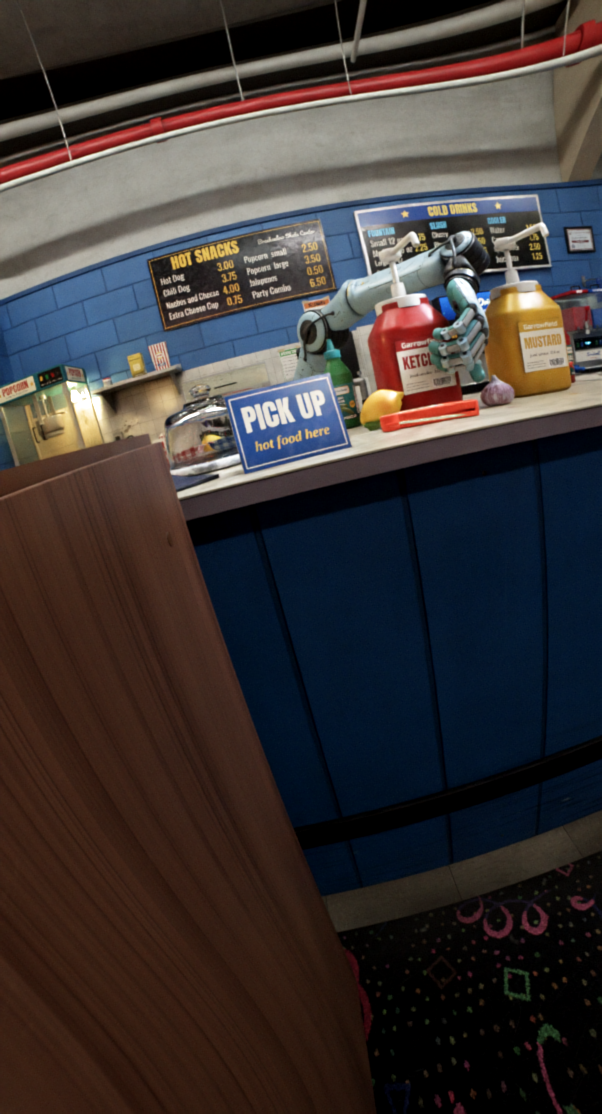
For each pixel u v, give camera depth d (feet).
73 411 8.945
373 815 2.513
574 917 2.440
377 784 2.490
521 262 9.996
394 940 2.637
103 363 10.171
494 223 9.659
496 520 2.057
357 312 3.255
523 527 2.079
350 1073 1.433
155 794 0.677
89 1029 0.353
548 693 2.403
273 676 2.207
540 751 2.543
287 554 2.025
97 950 0.396
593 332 9.573
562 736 2.525
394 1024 2.159
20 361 9.922
